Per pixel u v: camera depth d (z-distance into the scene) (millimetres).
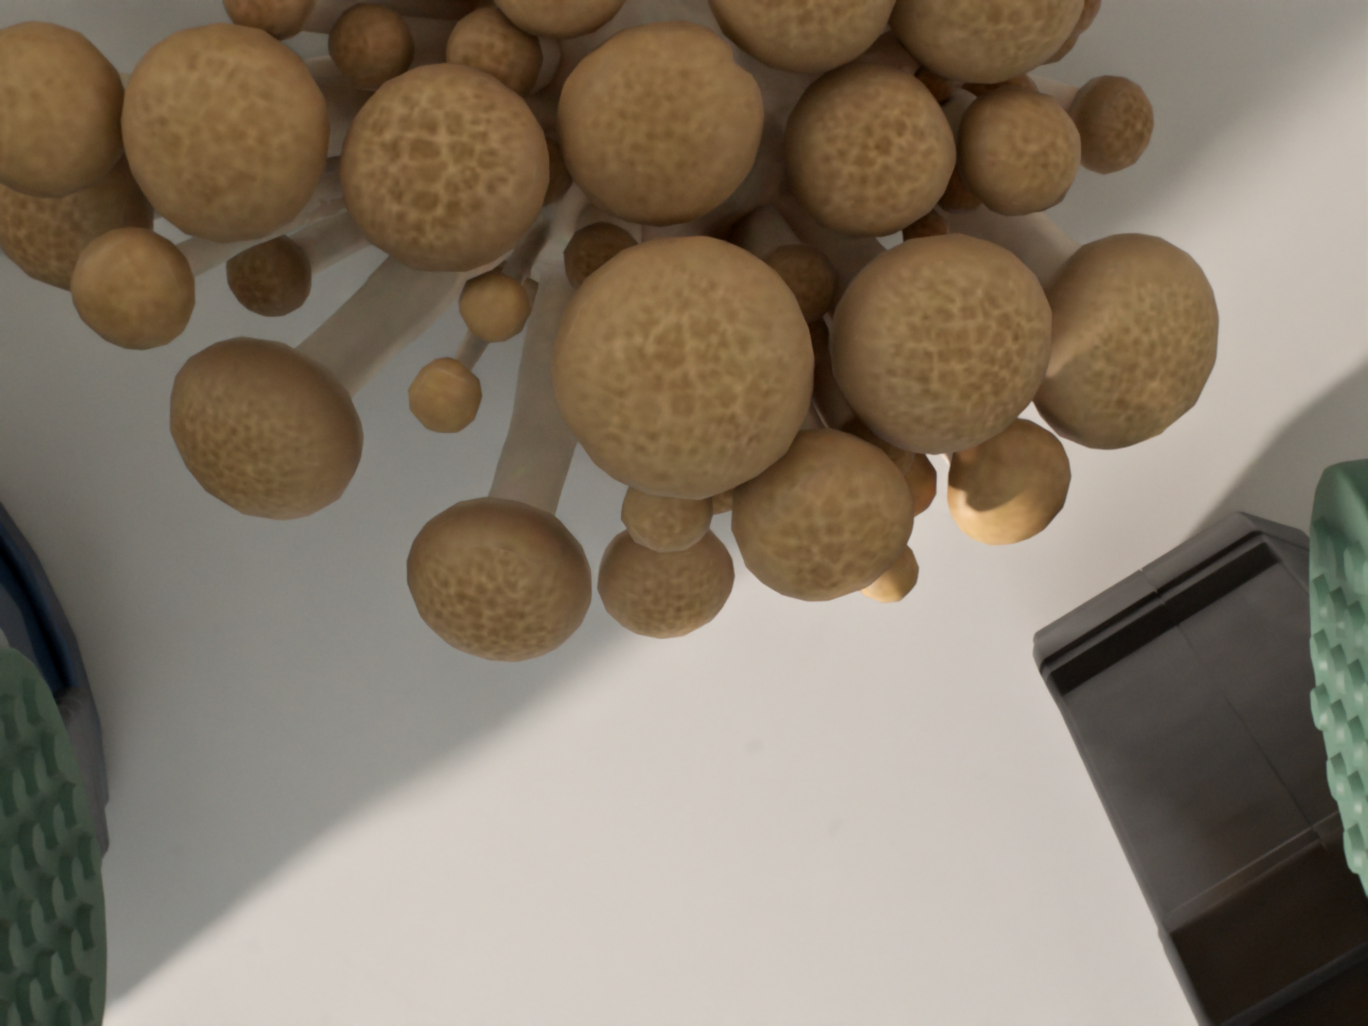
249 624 289
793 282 233
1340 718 161
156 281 217
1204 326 244
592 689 291
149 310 218
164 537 287
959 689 292
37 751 159
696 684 291
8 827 154
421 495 286
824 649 291
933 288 223
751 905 297
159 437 285
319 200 247
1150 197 280
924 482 244
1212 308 246
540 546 237
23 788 156
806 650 291
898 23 225
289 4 220
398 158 213
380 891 296
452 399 221
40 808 161
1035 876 296
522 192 214
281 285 258
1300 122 278
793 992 299
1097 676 258
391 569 288
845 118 223
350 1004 299
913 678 291
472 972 299
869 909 297
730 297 213
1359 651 152
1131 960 299
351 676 291
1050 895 297
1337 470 154
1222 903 195
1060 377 242
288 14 220
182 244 228
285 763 293
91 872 168
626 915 297
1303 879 191
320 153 215
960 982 299
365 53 225
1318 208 280
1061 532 288
